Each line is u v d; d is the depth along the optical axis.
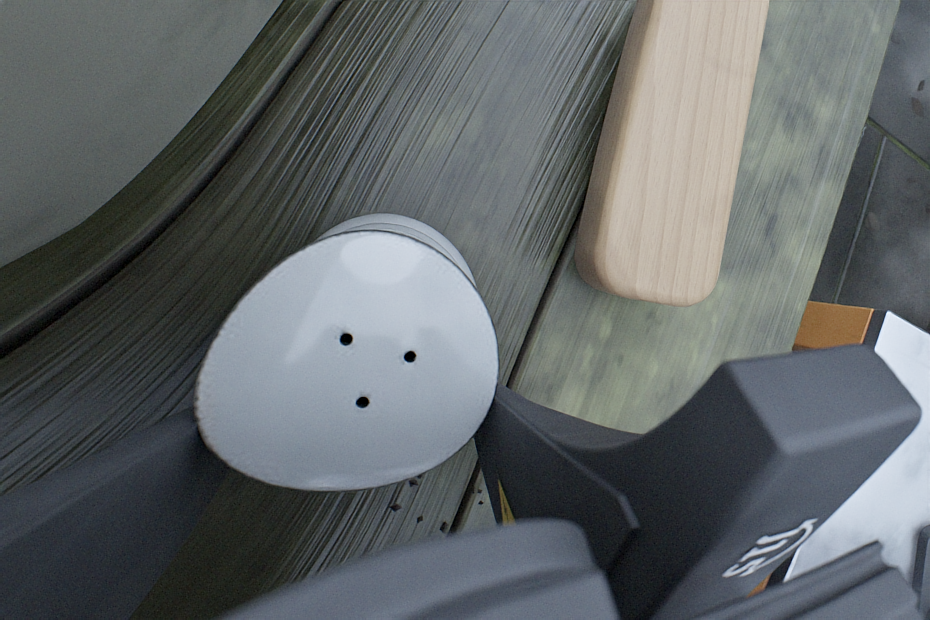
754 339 0.228
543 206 0.186
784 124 0.249
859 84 0.279
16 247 0.104
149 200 0.123
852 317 0.412
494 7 0.182
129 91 0.092
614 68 0.206
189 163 0.127
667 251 0.168
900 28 1.631
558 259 0.195
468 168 0.172
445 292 0.099
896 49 1.608
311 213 0.142
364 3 0.156
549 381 0.179
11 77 0.071
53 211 0.102
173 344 0.122
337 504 0.136
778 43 0.252
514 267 0.177
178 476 0.076
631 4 0.213
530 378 0.175
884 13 0.297
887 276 1.485
